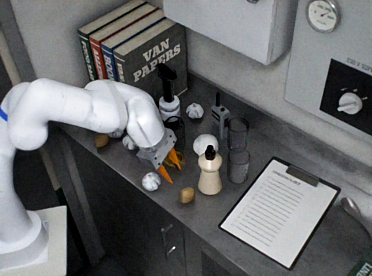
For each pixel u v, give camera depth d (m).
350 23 0.979
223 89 1.536
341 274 1.160
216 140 1.433
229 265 1.218
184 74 1.586
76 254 2.042
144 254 1.756
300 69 1.146
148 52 1.385
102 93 0.964
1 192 1.027
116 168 1.425
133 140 1.049
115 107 0.963
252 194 1.334
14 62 1.336
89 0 1.429
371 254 1.120
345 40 1.010
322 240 1.228
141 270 1.906
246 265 1.184
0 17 1.221
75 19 1.423
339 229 1.250
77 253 2.044
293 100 1.223
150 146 1.046
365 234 1.238
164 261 1.637
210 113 1.587
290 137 1.427
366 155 1.270
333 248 1.211
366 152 1.264
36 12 1.309
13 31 1.269
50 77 1.456
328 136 1.330
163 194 1.349
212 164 1.254
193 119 1.569
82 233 1.977
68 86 0.922
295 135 1.406
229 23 1.136
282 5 1.040
